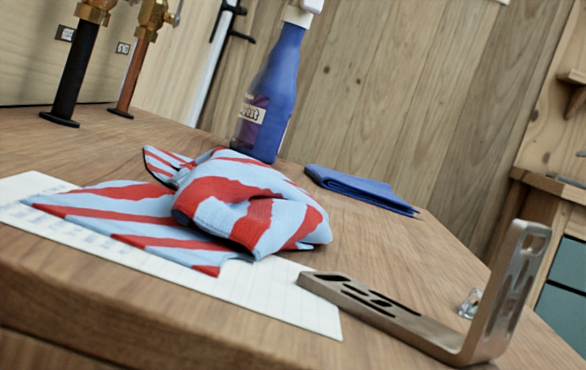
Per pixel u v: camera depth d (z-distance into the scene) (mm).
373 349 359
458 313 497
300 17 981
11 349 308
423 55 2845
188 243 419
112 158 626
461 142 2874
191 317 315
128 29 1012
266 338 321
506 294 377
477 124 2866
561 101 2836
